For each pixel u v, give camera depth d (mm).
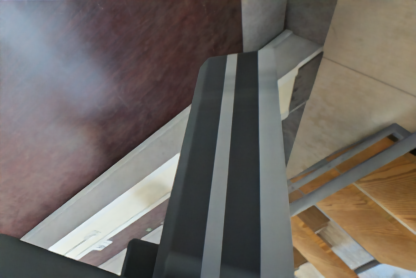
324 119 1185
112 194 1221
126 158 1233
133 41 784
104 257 2424
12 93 760
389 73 787
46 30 661
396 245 928
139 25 752
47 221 1394
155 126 1159
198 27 838
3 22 610
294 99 1125
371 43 770
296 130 1449
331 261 946
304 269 4056
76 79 809
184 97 1083
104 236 1526
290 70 946
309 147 1459
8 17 606
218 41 918
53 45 698
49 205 1323
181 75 976
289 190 996
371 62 811
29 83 756
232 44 956
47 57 717
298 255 2363
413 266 930
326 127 1213
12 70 707
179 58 908
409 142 503
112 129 1060
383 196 1109
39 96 803
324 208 1224
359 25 763
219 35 899
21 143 924
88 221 1262
